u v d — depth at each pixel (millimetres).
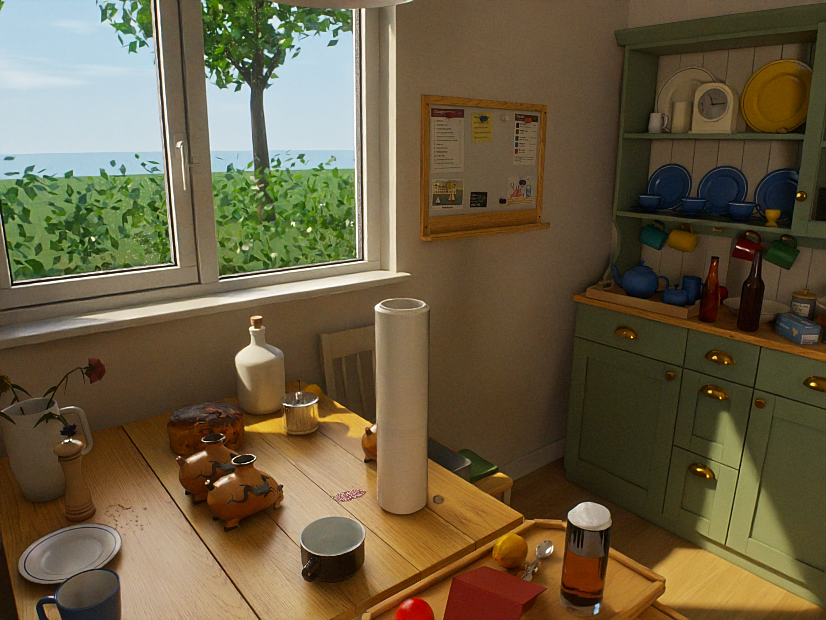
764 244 2223
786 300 2192
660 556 2151
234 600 922
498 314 2386
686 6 2327
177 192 1608
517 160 2260
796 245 2095
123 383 1527
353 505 1183
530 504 2485
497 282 2344
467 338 2302
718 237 2358
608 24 2451
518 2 2111
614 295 2295
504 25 2092
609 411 2406
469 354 2328
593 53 2428
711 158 2328
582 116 2464
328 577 951
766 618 1840
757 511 1985
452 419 2345
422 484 1149
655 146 2504
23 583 941
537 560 1012
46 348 1395
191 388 1647
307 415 1460
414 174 1980
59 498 1183
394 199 1958
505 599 832
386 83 1895
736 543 2052
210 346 1658
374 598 940
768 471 1937
